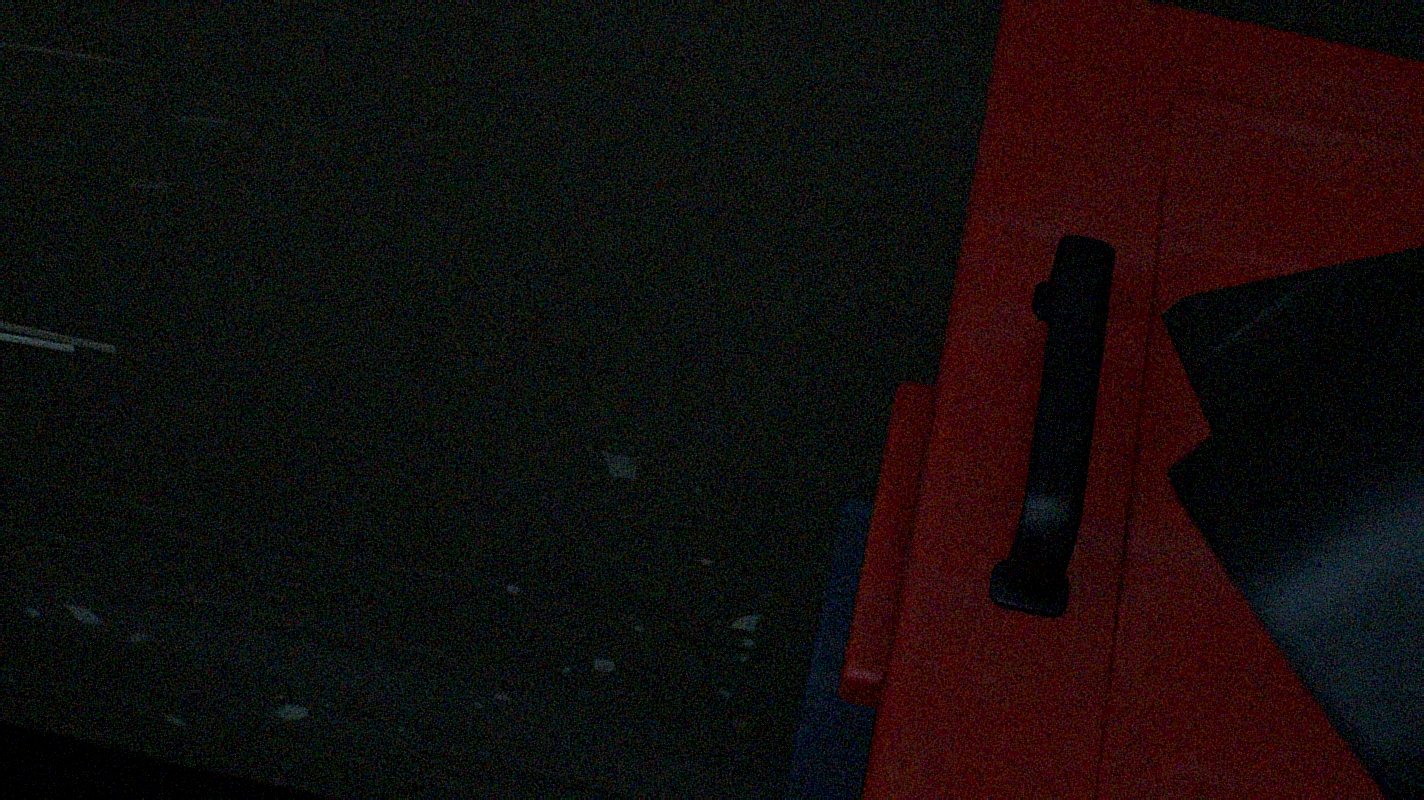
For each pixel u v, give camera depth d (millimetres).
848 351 1180
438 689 1434
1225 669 746
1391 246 859
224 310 1237
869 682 802
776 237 1136
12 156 1186
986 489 785
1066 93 897
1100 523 782
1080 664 749
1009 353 820
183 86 1134
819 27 1046
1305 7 993
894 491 847
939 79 1054
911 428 864
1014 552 748
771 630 1340
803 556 1292
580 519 1303
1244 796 720
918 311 1153
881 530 837
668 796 1470
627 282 1173
